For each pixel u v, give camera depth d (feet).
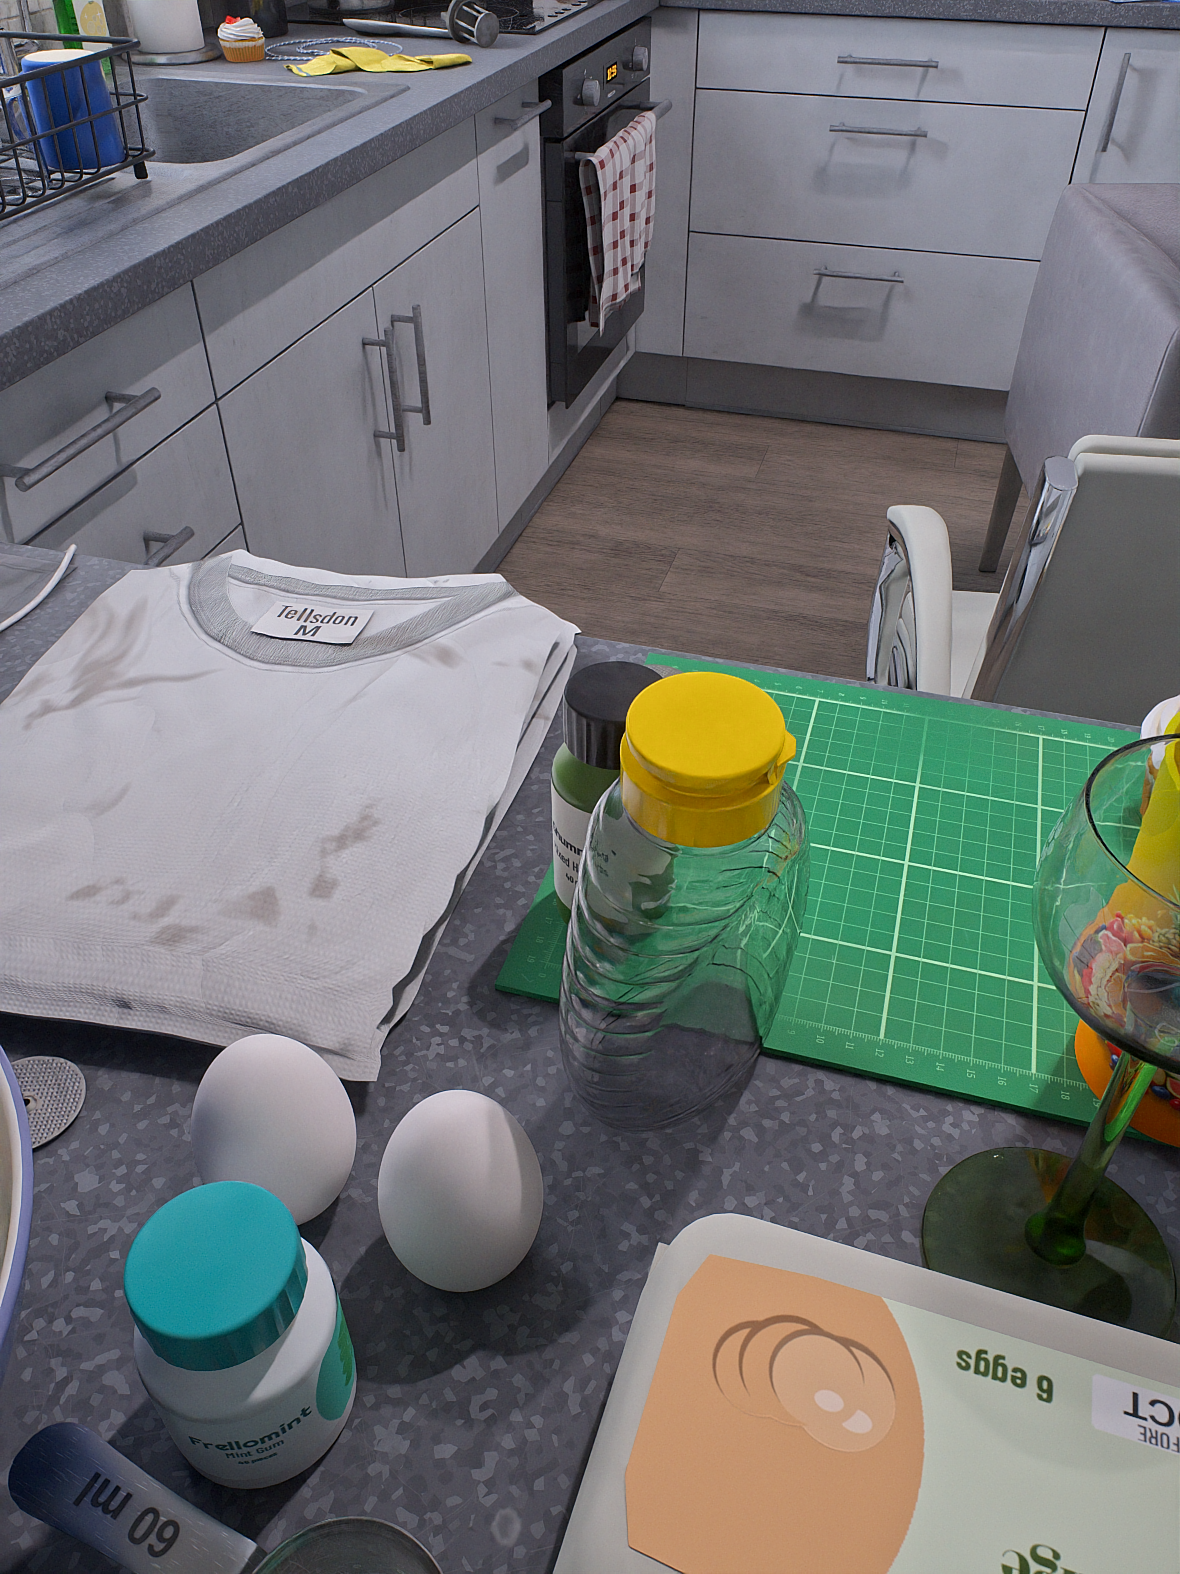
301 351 4.725
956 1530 0.744
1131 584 2.910
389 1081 1.312
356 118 4.947
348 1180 1.220
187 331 3.999
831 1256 0.882
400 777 1.562
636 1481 0.765
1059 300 6.282
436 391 6.057
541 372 7.573
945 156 8.232
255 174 4.262
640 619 7.569
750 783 0.963
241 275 4.238
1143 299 5.159
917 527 3.925
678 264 9.193
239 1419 0.910
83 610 2.048
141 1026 1.306
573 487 8.964
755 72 8.243
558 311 7.445
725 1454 0.777
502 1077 1.315
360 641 1.821
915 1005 1.377
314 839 1.469
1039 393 6.527
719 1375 0.816
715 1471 0.770
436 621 1.850
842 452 9.420
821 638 7.402
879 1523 0.747
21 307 3.207
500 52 6.104
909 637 4.831
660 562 8.114
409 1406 1.051
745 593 7.807
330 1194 1.137
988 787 1.673
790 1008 1.374
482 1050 1.343
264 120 5.595
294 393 4.733
